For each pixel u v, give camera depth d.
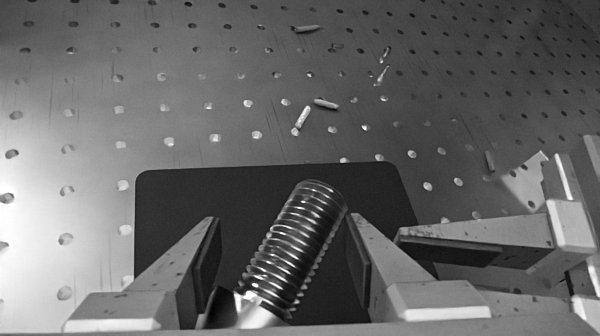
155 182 0.381
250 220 0.385
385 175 0.461
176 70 0.474
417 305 0.070
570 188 0.127
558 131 0.611
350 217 0.122
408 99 0.556
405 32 0.653
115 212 0.358
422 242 0.114
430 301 0.071
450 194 0.477
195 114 0.445
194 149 0.418
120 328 0.066
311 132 0.474
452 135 0.538
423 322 0.059
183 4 0.547
